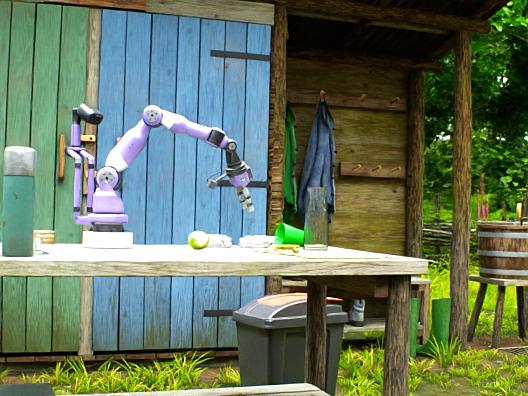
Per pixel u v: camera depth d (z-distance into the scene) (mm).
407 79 5121
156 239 3824
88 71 3732
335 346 3039
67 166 3676
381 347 4307
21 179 1729
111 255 1895
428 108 23289
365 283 2060
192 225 3887
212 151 3922
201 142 3902
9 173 1727
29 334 3613
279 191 4080
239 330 3014
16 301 3594
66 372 3744
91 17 3735
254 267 1857
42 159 3636
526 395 3454
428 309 4688
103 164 3735
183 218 3871
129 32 3775
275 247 2104
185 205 3874
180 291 3866
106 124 3740
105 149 3738
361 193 4999
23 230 1732
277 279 4076
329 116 4778
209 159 3916
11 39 3582
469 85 4501
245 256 2003
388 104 5013
